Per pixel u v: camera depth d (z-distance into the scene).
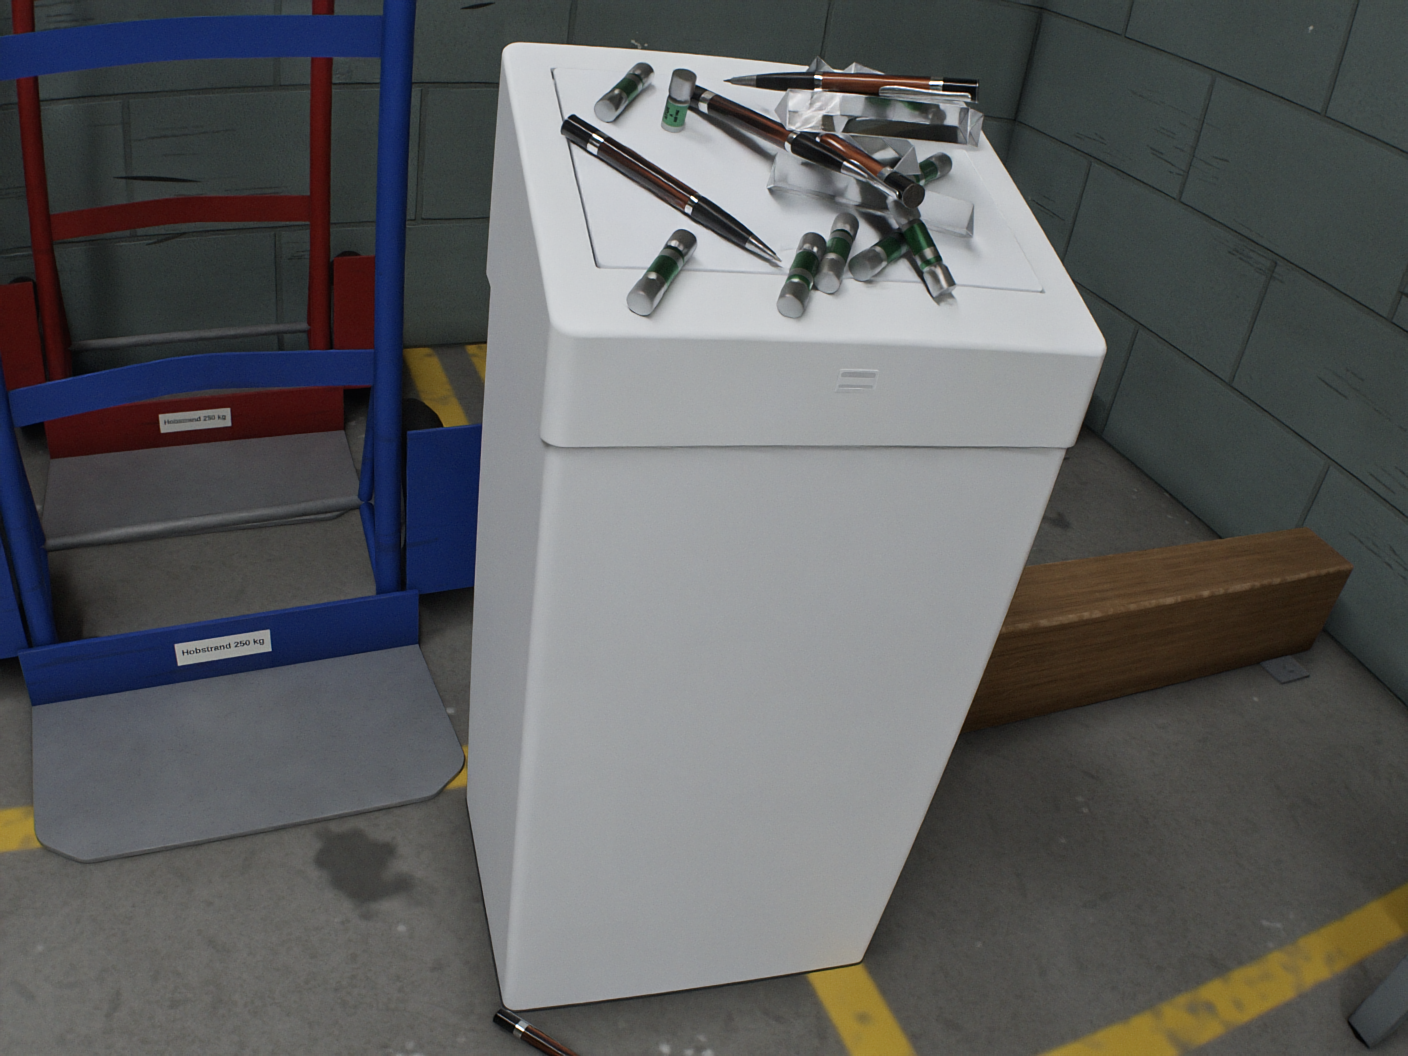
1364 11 1.105
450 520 1.047
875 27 1.584
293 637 1.044
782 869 0.756
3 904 0.796
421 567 1.066
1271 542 1.229
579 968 0.776
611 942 0.764
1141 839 1.001
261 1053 0.735
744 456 0.543
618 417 0.511
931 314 0.534
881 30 1.590
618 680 0.614
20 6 0.993
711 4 1.486
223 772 0.938
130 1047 0.720
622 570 0.569
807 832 0.736
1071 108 1.636
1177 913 0.928
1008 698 1.089
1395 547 1.212
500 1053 0.764
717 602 0.596
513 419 0.615
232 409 1.359
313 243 1.282
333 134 1.426
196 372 0.898
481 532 0.769
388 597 1.061
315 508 1.108
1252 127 1.315
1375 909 0.942
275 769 0.950
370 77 1.396
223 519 1.073
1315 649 1.298
